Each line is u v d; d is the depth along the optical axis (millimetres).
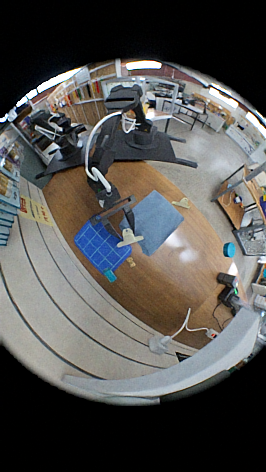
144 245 406
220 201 1220
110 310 294
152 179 453
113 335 187
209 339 299
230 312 330
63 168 440
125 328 251
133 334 241
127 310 371
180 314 360
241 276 1170
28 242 187
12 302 50
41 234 275
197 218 425
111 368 68
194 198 1391
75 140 271
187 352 230
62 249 345
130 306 374
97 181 233
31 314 71
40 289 137
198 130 1797
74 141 272
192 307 363
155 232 407
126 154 439
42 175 470
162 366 111
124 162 472
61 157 449
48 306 123
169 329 346
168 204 421
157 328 350
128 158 435
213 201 1386
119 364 89
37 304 102
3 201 59
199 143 1640
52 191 459
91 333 148
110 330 201
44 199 445
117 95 92
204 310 355
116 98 102
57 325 102
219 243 406
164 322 356
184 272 392
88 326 164
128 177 456
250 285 1101
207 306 358
